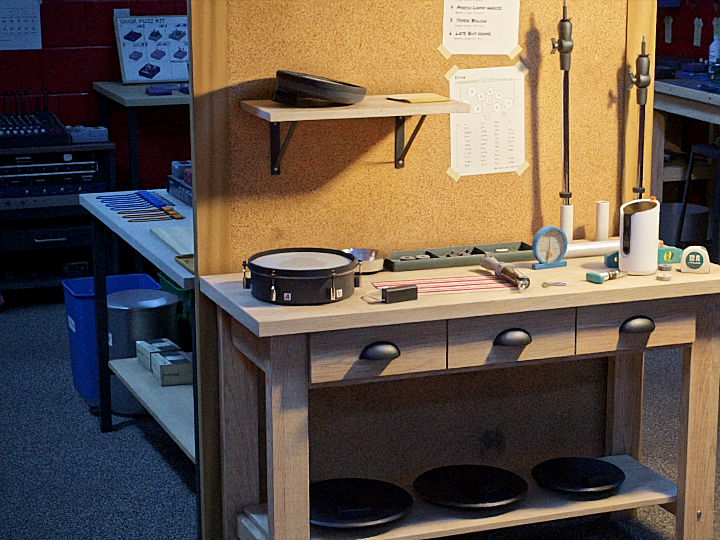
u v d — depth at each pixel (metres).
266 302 4.194
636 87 4.864
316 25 4.455
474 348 4.286
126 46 7.849
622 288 4.395
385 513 4.442
